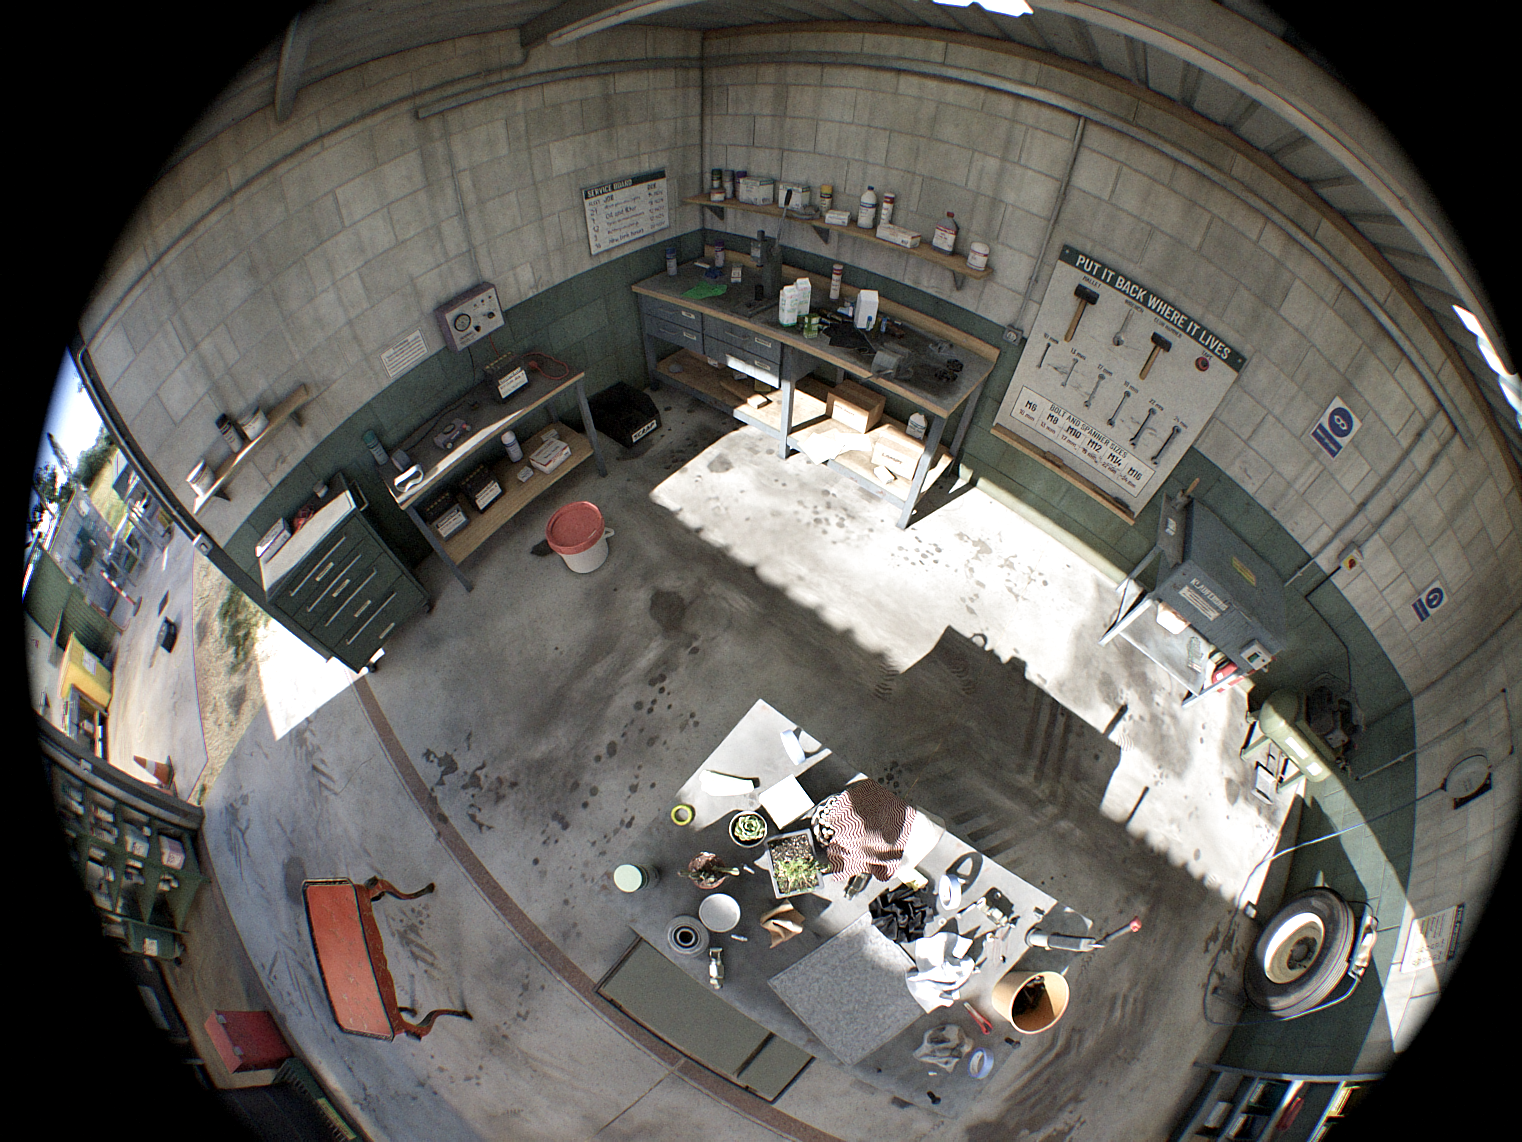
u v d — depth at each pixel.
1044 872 1.815
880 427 2.971
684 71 1.588
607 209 2.061
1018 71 0.986
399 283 1.409
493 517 2.388
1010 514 2.925
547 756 1.993
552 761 1.982
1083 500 2.516
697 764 2.042
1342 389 0.939
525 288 2.045
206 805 1.308
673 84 1.631
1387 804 0.978
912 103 1.398
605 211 2.062
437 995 1.276
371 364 1.544
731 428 3.165
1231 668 2.180
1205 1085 0.897
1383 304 0.499
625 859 1.093
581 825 1.849
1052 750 2.134
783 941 1.011
